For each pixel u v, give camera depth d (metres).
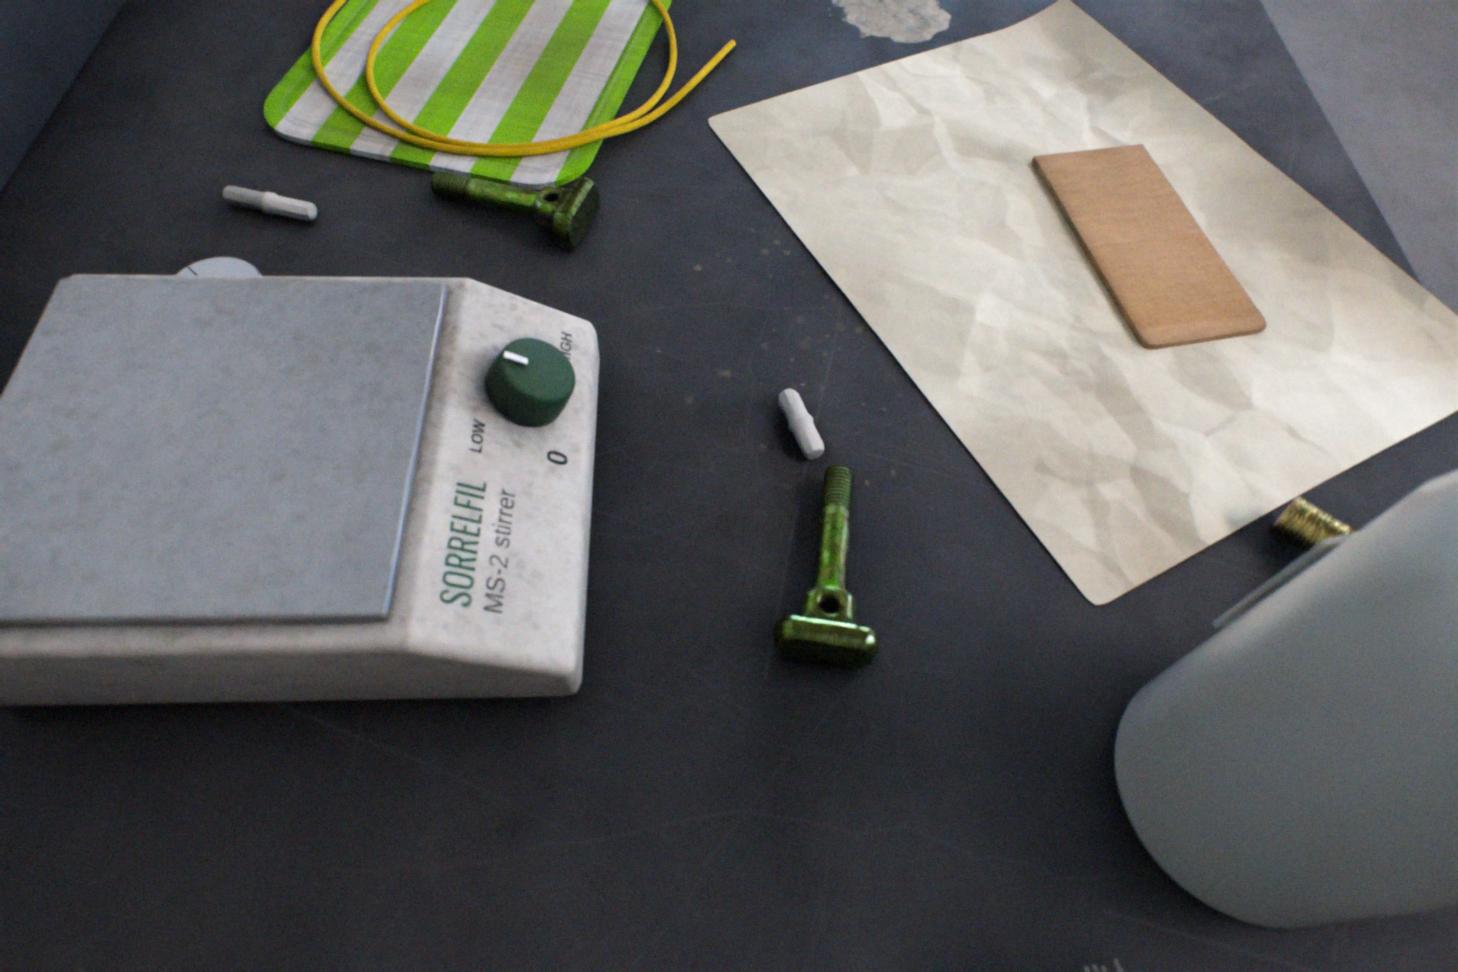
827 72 0.434
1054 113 0.422
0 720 0.251
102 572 0.221
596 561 0.286
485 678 0.239
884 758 0.257
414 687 0.244
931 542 0.296
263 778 0.246
